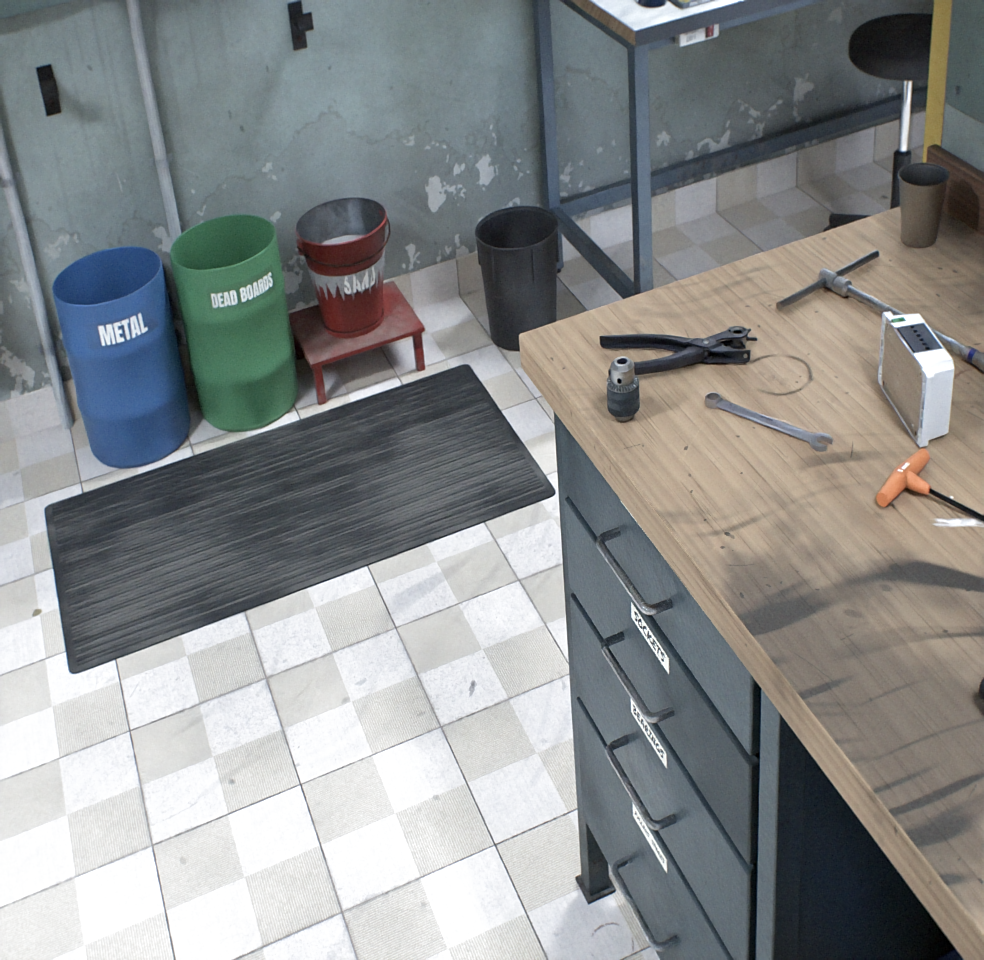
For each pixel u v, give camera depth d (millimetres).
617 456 1686
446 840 2523
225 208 3754
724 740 1639
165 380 3551
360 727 2773
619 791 2077
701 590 1515
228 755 2755
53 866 2583
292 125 3732
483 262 3762
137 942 2426
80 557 3316
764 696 1512
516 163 4032
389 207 3935
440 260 4064
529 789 2595
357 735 2756
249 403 3632
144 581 3214
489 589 3059
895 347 1671
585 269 4163
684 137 4212
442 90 3855
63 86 3468
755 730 1562
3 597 3239
